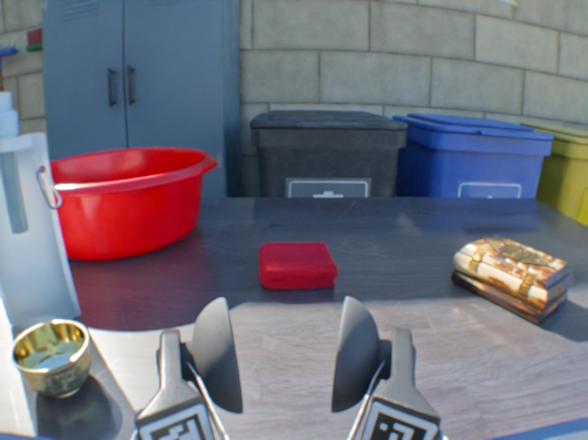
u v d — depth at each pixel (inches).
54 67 44.52
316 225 29.22
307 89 63.55
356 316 4.43
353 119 43.44
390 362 4.38
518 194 45.37
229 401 4.07
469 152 43.32
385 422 3.46
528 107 64.32
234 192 59.03
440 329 15.96
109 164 31.82
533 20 58.77
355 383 4.09
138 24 43.38
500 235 26.98
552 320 15.77
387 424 3.45
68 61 44.40
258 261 22.99
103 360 13.54
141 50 44.52
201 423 3.46
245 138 66.09
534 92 63.35
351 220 30.37
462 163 43.84
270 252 20.64
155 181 20.81
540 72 62.03
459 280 19.56
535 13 58.30
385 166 43.94
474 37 60.36
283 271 19.09
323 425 11.05
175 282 20.20
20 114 63.10
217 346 4.11
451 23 59.65
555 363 12.81
